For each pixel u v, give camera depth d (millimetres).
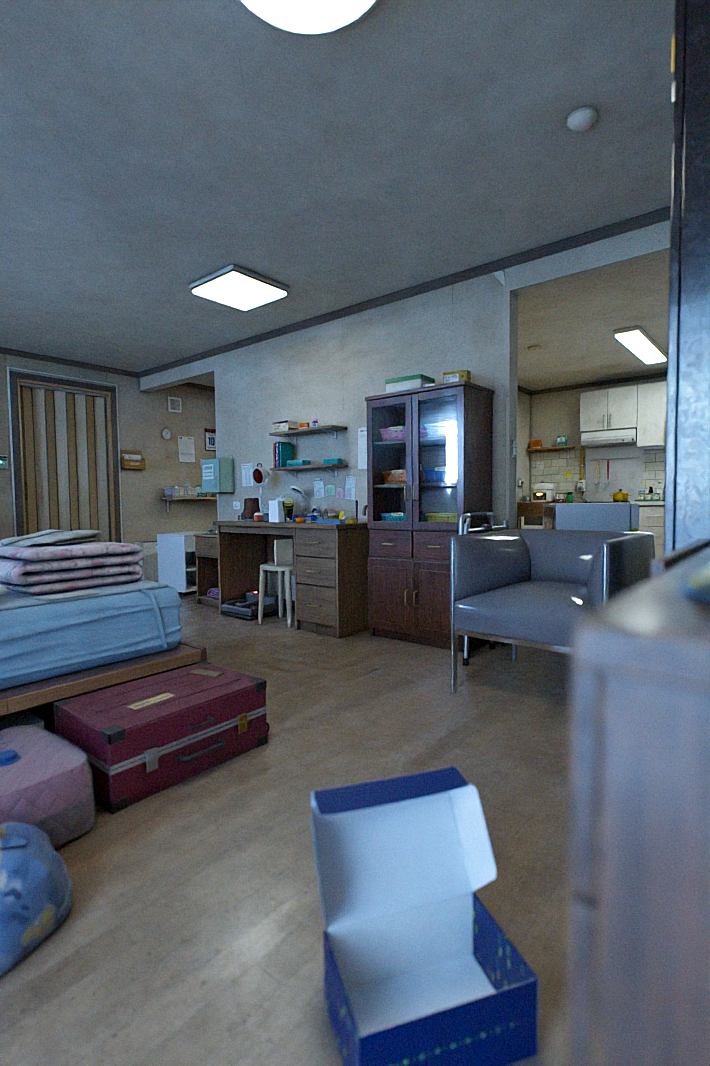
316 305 3893
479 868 1017
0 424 4881
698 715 258
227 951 1063
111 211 2613
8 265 3190
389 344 3755
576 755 307
